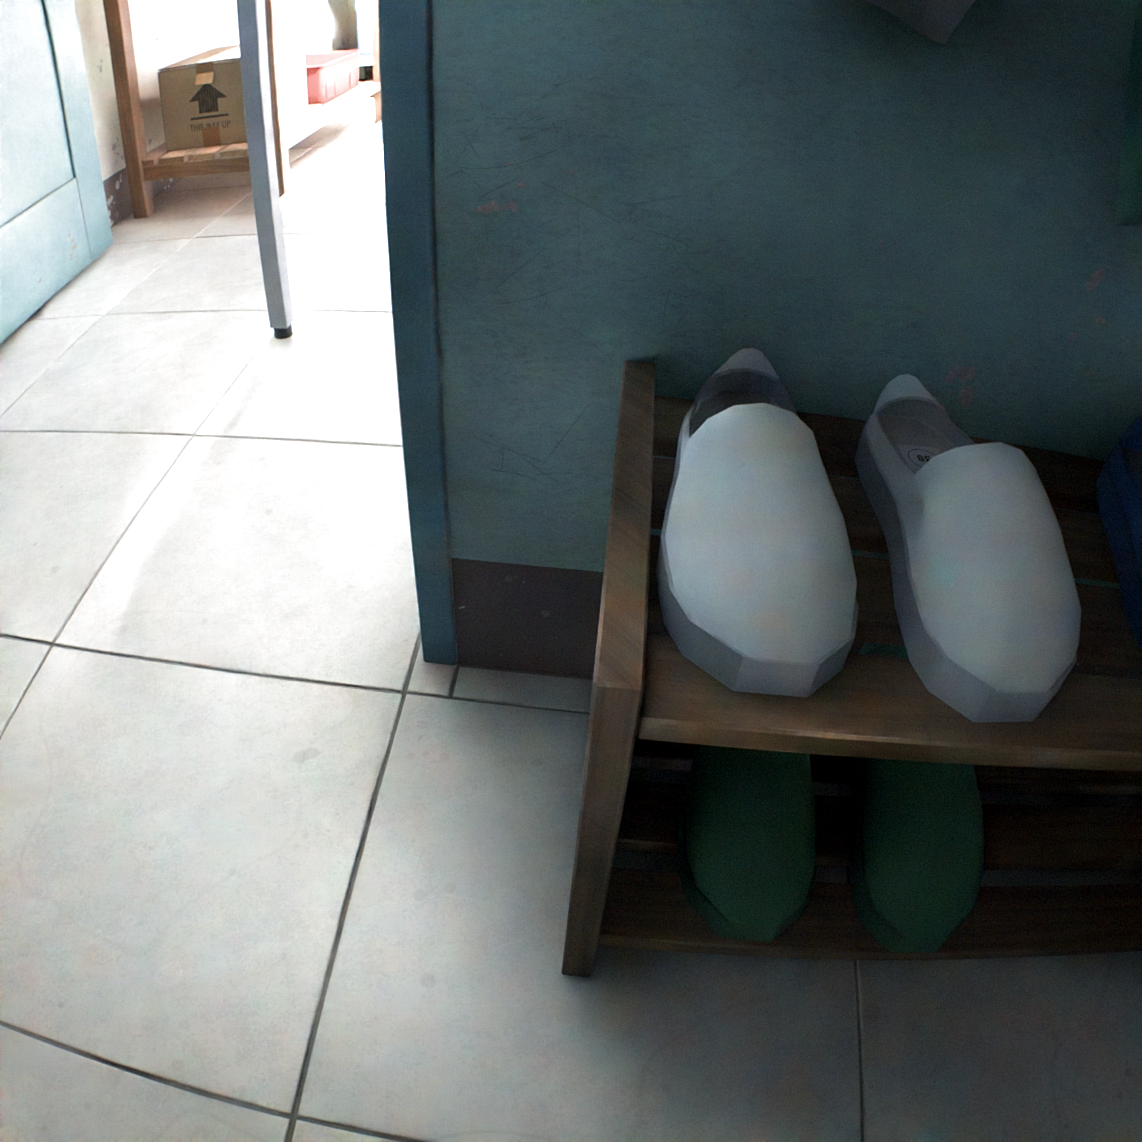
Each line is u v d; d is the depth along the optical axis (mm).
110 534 963
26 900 613
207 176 2126
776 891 533
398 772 737
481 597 764
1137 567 441
